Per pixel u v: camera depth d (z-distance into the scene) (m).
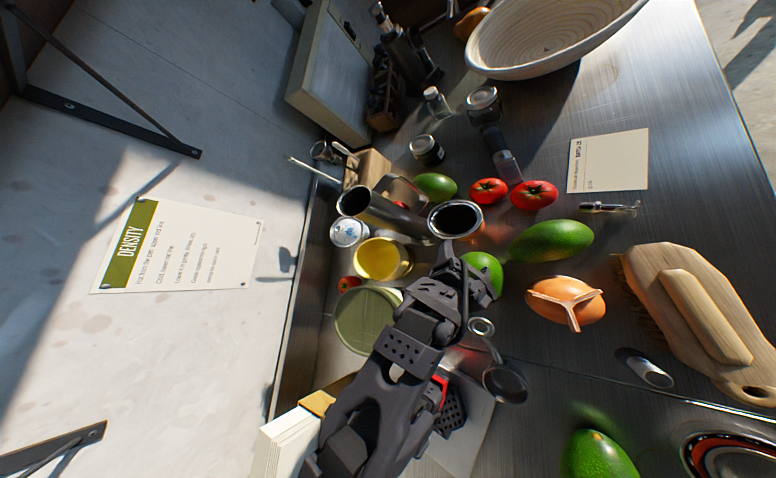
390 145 0.575
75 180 0.283
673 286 0.219
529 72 0.357
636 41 0.338
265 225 0.483
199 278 0.379
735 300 0.202
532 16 0.409
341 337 0.360
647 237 0.276
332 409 0.180
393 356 0.178
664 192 0.279
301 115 0.586
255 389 0.441
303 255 0.514
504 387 0.313
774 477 0.195
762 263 0.227
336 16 0.533
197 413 0.365
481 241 0.385
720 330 0.197
